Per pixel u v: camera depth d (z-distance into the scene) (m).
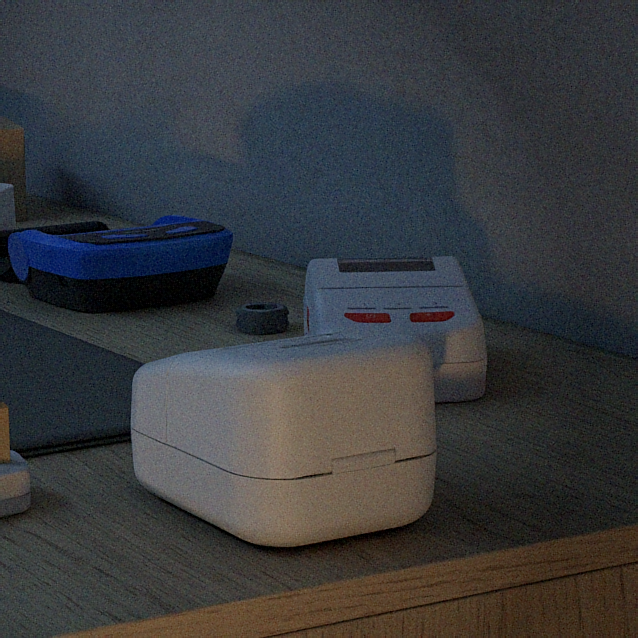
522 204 1.004
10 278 1.199
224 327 1.033
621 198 0.934
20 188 1.426
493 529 0.679
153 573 0.644
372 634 0.641
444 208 1.066
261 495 0.650
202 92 1.302
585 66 0.946
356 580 0.634
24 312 1.091
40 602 0.619
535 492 0.720
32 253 1.106
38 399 0.865
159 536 0.683
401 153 1.098
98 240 1.069
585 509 0.698
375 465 0.659
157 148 1.372
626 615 0.687
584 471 0.746
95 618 0.604
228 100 1.271
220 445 0.661
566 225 0.973
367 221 1.138
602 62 0.934
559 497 0.713
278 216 1.230
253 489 0.651
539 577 0.666
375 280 0.912
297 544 0.658
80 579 0.640
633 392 0.866
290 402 0.643
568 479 0.736
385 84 1.104
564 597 0.673
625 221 0.933
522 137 0.997
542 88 0.978
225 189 1.289
